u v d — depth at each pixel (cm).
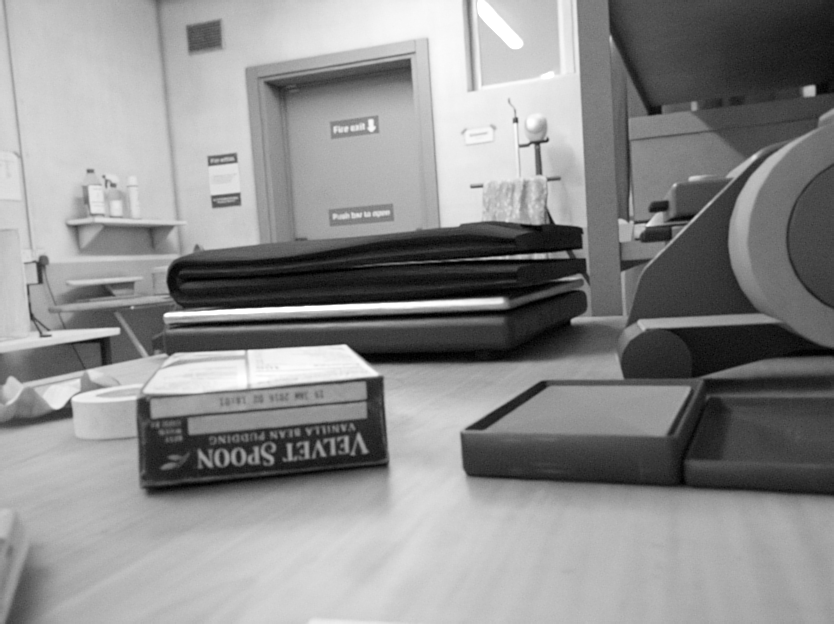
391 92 443.0
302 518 24.3
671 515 22.4
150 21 458.1
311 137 461.7
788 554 19.1
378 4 419.5
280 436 28.7
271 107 452.9
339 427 29.1
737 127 126.3
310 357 34.7
